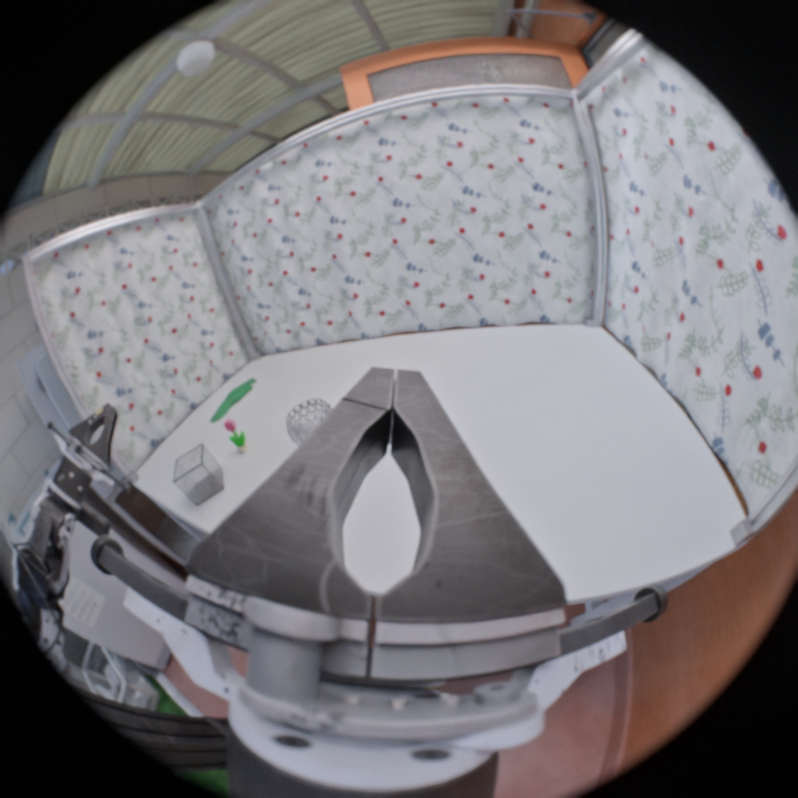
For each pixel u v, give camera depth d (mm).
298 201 664
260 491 53
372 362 736
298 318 922
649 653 246
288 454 470
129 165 575
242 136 978
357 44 471
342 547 64
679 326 299
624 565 178
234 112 759
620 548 196
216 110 642
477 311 781
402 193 607
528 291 716
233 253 800
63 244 188
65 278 247
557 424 387
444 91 352
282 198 659
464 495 58
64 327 280
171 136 619
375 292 823
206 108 573
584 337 618
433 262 724
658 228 277
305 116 1184
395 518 319
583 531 233
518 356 599
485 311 784
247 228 737
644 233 343
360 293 823
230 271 864
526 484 314
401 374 91
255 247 783
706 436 238
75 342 328
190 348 752
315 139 515
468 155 501
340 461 62
